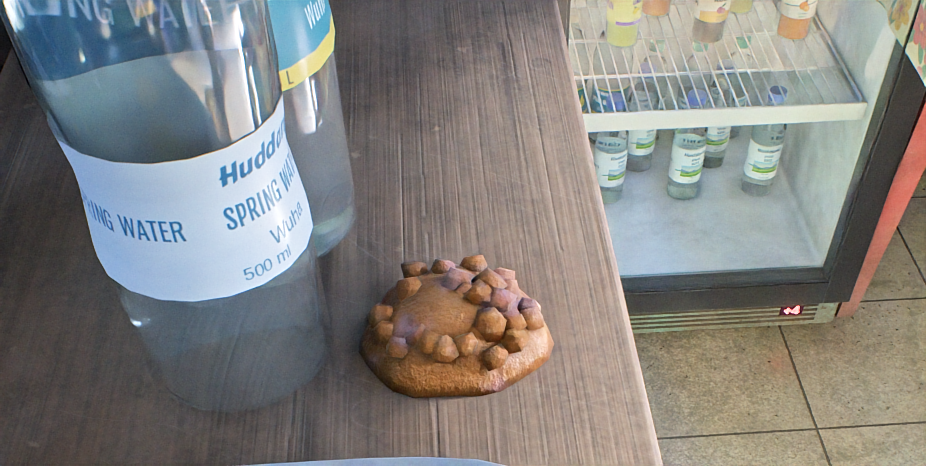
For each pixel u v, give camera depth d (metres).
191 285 0.285
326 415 0.338
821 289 1.821
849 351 1.932
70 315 0.367
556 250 0.394
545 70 0.477
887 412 1.833
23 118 0.447
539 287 0.380
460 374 0.342
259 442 0.330
